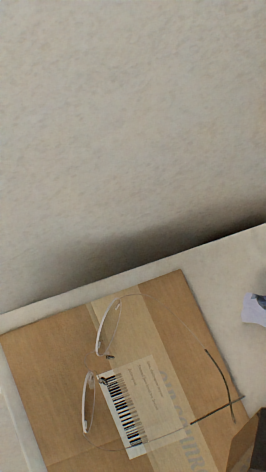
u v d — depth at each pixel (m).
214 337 0.859
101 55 0.673
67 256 0.916
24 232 0.847
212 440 0.814
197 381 0.836
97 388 0.833
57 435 0.815
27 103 0.689
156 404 0.827
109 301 0.868
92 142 0.763
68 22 0.630
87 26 0.640
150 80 0.720
